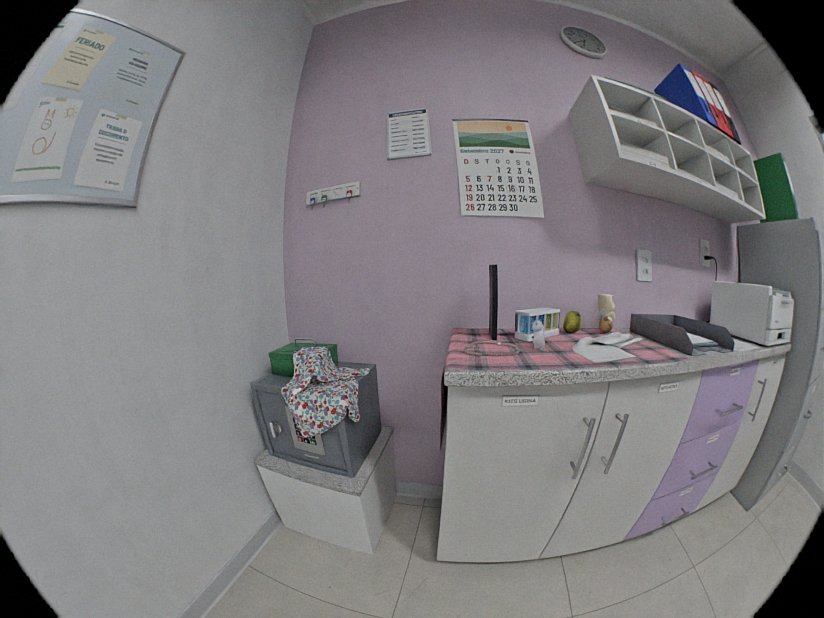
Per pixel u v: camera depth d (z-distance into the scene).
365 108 0.837
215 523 0.507
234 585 0.426
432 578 0.595
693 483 0.374
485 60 0.683
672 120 0.391
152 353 0.440
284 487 0.728
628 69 0.486
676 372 0.362
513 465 0.504
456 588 0.539
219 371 0.682
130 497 0.263
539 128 0.713
